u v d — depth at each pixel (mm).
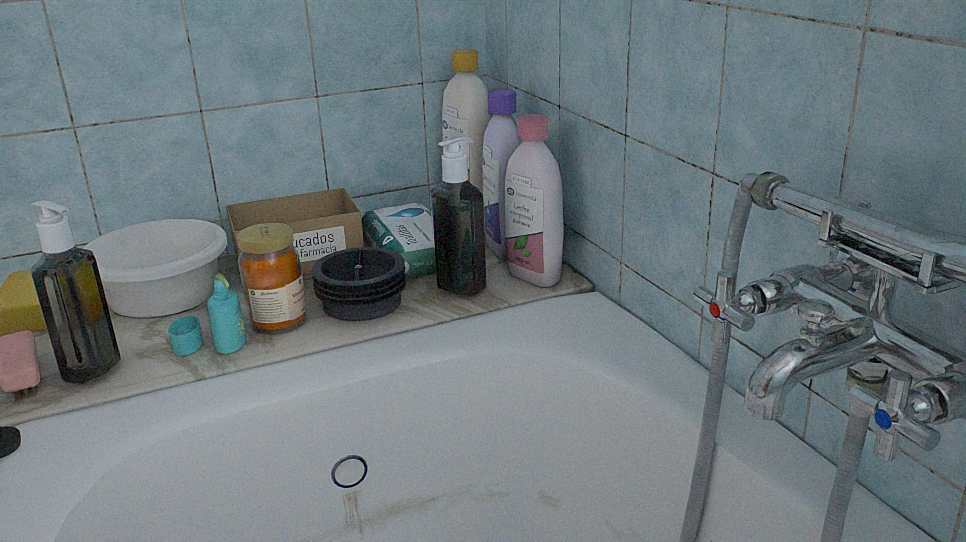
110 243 1043
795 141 675
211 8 1030
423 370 882
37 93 987
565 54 990
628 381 834
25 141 1001
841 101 623
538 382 896
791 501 672
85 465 736
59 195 1039
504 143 1040
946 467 602
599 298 995
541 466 927
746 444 731
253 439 822
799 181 679
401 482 904
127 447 760
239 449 818
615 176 941
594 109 954
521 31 1083
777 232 716
